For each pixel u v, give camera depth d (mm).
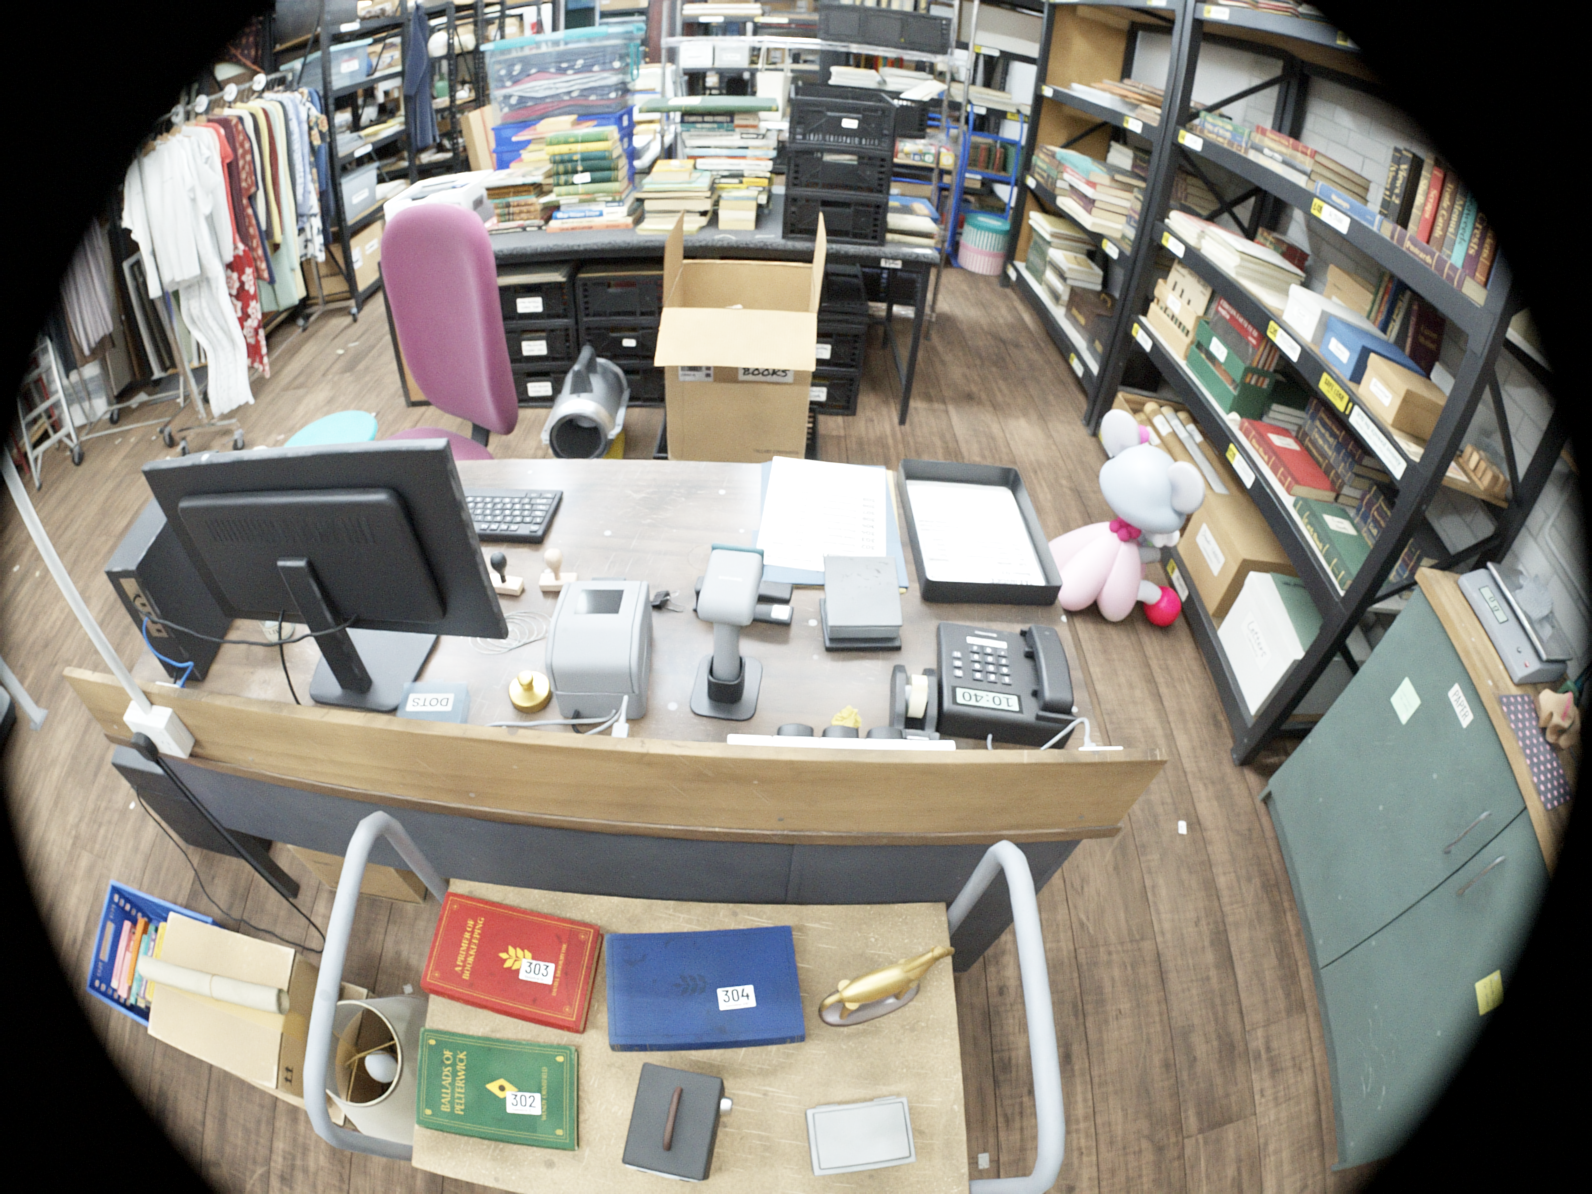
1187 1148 1111
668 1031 730
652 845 1006
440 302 1590
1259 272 1815
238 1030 774
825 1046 764
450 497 727
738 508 1288
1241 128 1620
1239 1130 1117
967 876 1052
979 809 844
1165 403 2822
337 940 568
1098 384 2898
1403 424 1238
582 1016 750
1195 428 2686
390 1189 970
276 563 776
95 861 1282
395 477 703
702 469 1362
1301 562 1591
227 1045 748
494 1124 631
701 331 1888
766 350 1879
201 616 926
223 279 2243
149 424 2661
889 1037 773
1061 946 1491
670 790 810
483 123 4683
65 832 1303
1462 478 1154
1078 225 2949
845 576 1087
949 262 4457
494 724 943
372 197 3574
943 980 826
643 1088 623
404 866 1142
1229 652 1996
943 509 1313
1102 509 2625
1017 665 1030
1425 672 1110
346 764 809
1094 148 3469
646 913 868
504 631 909
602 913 862
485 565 825
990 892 1105
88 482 2552
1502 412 921
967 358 3398
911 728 975
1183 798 1769
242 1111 981
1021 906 657
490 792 833
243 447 2673
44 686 1643
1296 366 1544
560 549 1192
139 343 3000
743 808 837
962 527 1282
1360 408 1296
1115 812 867
